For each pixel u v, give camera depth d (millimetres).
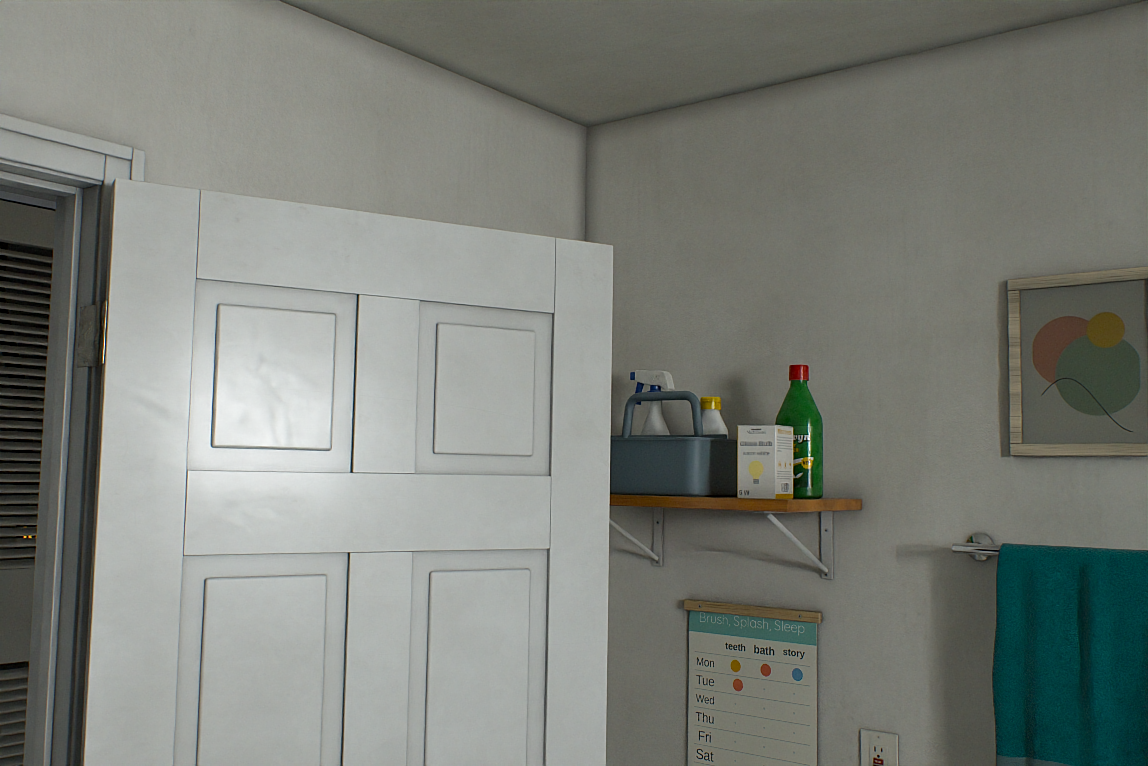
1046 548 1769
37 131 1535
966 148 1990
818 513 2111
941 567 1959
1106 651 1694
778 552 2157
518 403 1850
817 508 1914
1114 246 1824
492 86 2281
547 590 1857
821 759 2069
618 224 2461
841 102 2149
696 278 2323
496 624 1804
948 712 1932
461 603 1776
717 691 2208
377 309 1737
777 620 2140
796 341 2168
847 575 2066
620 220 2458
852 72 2139
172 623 1558
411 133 2110
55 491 1601
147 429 1559
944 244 2001
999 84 1962
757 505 1866
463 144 2220
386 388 1736
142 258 1570
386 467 1727
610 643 2385
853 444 2079
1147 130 1807
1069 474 1840
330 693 1670
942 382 1984
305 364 1678
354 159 1998
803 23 1939
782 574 2148
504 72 2201
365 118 2022
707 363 2290
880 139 2093
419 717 1736
